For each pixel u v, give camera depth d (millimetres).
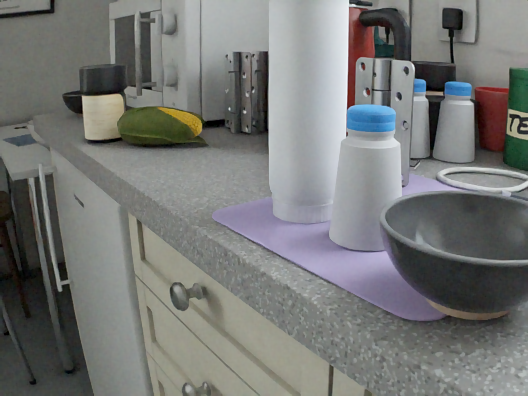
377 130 385
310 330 339
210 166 666
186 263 612
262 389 500
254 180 603
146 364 856
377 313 316
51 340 1781
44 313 1967
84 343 1310
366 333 294
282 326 367
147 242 717
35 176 1349
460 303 277
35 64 2141
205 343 595
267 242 420
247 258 395
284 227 453
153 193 552
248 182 595
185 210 500
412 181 597
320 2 402
